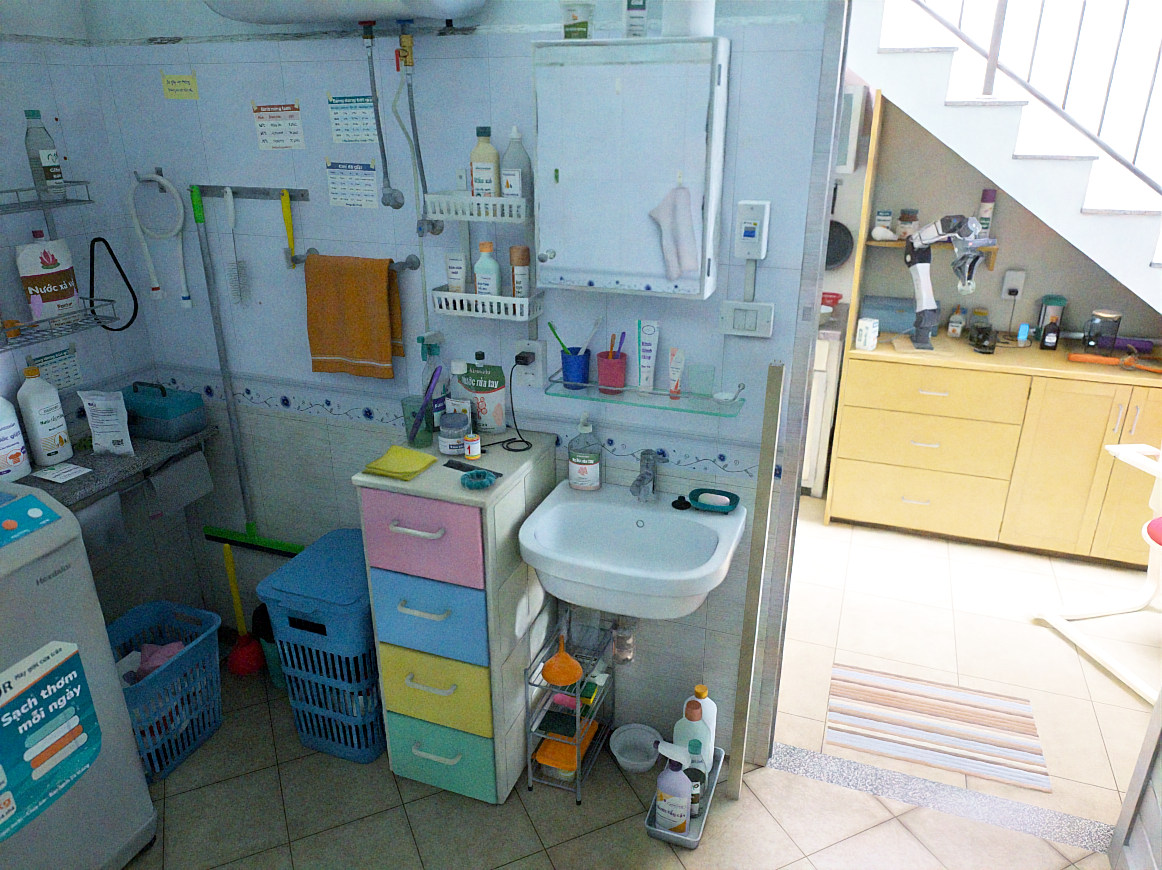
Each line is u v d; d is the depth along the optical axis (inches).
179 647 97.27
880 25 118.40
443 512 76.24
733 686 92.48
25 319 89.56
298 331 96.25
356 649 88.41
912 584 130.36
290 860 83.37
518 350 85.18
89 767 75.45
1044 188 118.43
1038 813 88.57
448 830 86.73
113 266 98.86
